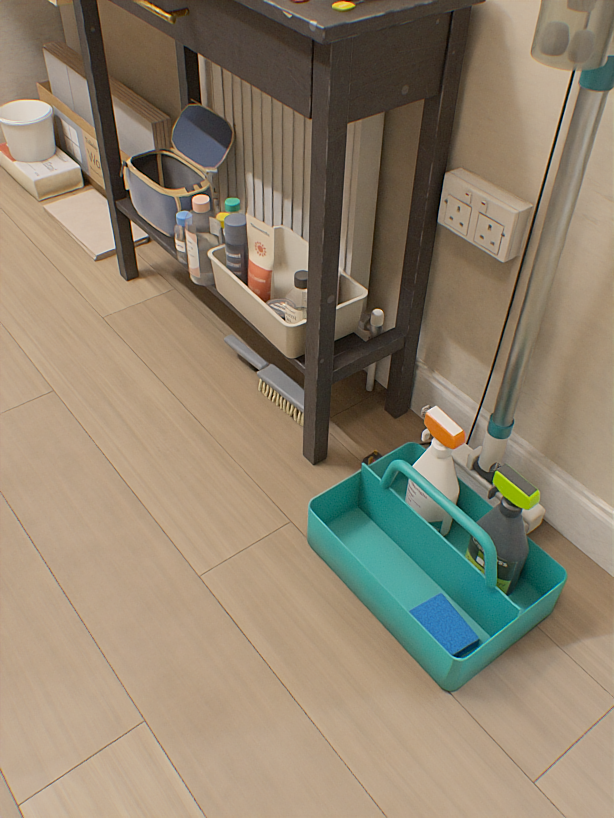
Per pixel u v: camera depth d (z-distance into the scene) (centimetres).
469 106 117.2
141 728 112.6
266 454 151.0
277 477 146.9
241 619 125.5
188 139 165.6
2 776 107.4
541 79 105.3
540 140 109.6
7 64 220.2
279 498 143.3
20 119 220.3
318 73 99.3
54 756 109.5
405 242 142.4
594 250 110.1
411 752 111.2
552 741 112.9
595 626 126.3
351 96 102.5
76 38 219.8
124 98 193.3
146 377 165.6
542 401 131.2
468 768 109.9
